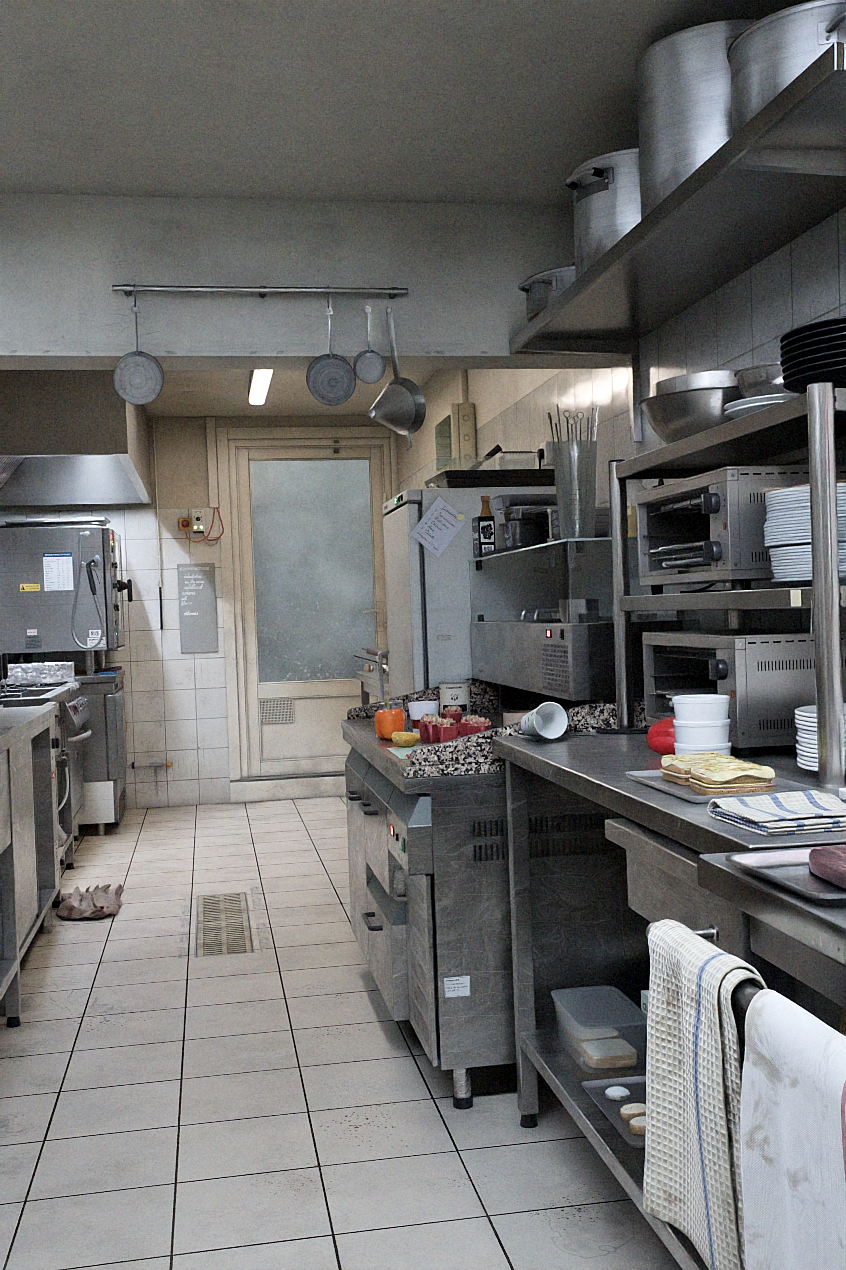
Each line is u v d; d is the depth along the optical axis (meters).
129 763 7.912
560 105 2.942
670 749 2.402
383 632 8.196
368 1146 2.805
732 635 2.346
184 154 3.165
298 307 3.541
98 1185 2.670
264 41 2.564
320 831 6.837
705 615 3.230
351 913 4.201
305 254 3.543
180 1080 3.246
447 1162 2.711
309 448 8.101
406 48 2.617
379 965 3.518
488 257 3.631
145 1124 2.977
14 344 3.414
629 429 3.745
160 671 7.937
